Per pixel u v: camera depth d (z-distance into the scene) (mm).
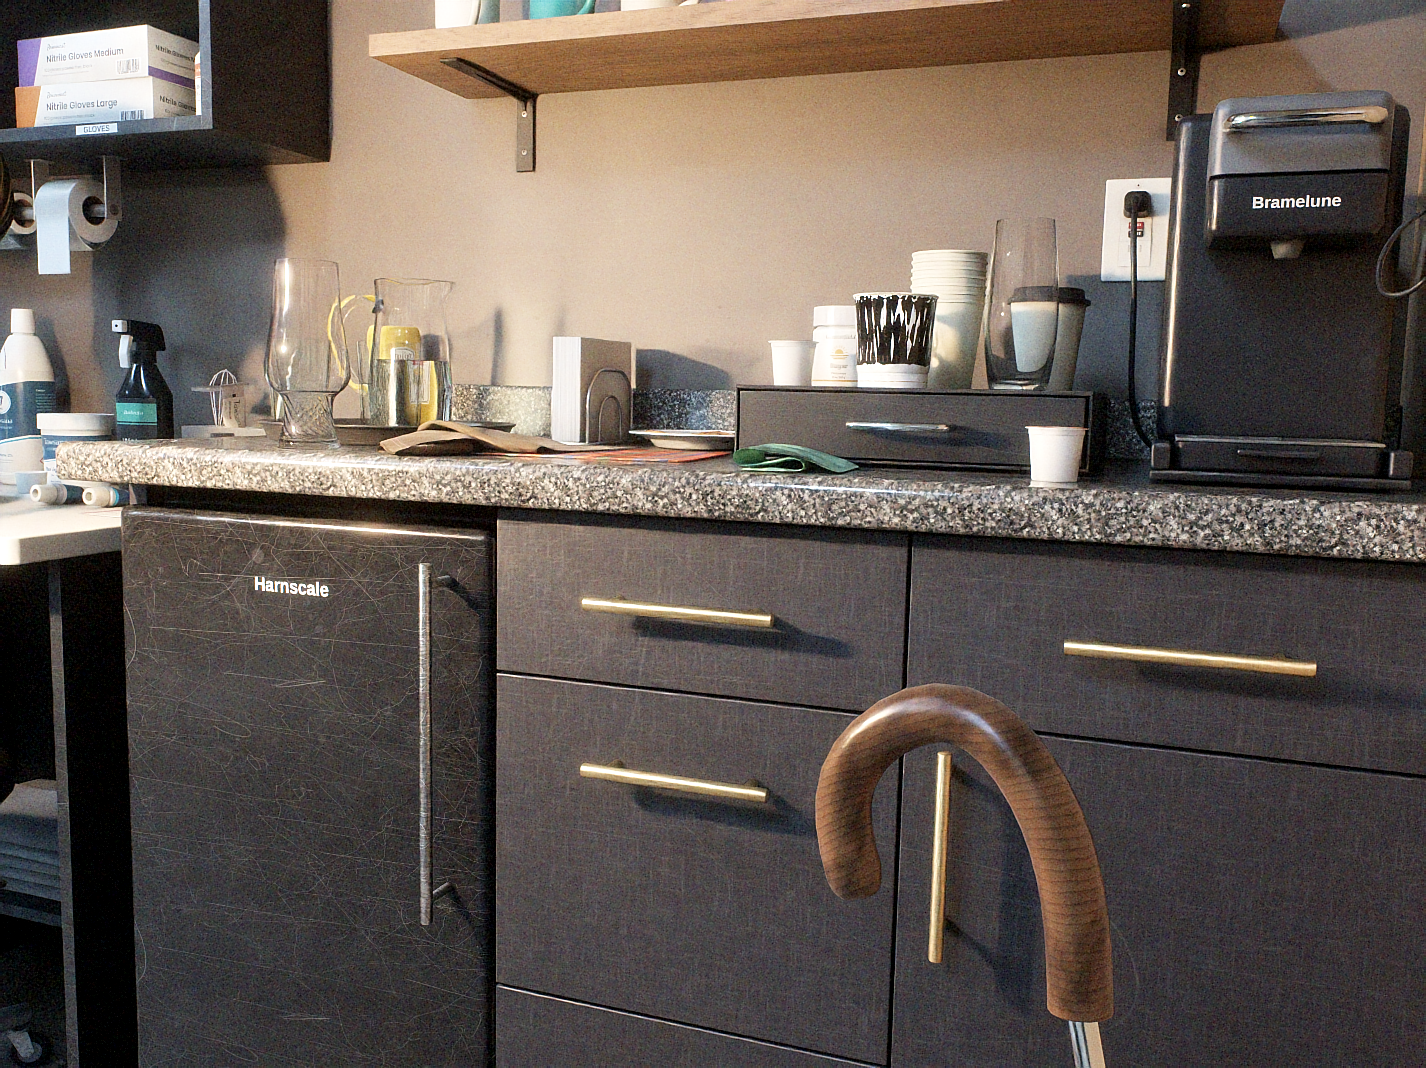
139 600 1270
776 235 1519
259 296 1801
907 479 960
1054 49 1348
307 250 1764
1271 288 1045
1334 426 1039
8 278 1970
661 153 1561
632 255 1588
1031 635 944
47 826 1775
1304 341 1040
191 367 1858
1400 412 1280
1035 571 938
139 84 1609
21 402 1849
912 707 483
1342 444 947
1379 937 879
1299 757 886
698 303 1563
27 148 1682
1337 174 929
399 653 1163
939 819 949
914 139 1448
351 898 1212
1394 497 908
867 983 1020
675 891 1074
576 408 1428
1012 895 969
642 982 1094
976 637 959
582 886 1106
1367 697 866
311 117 1693
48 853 1735
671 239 1567
